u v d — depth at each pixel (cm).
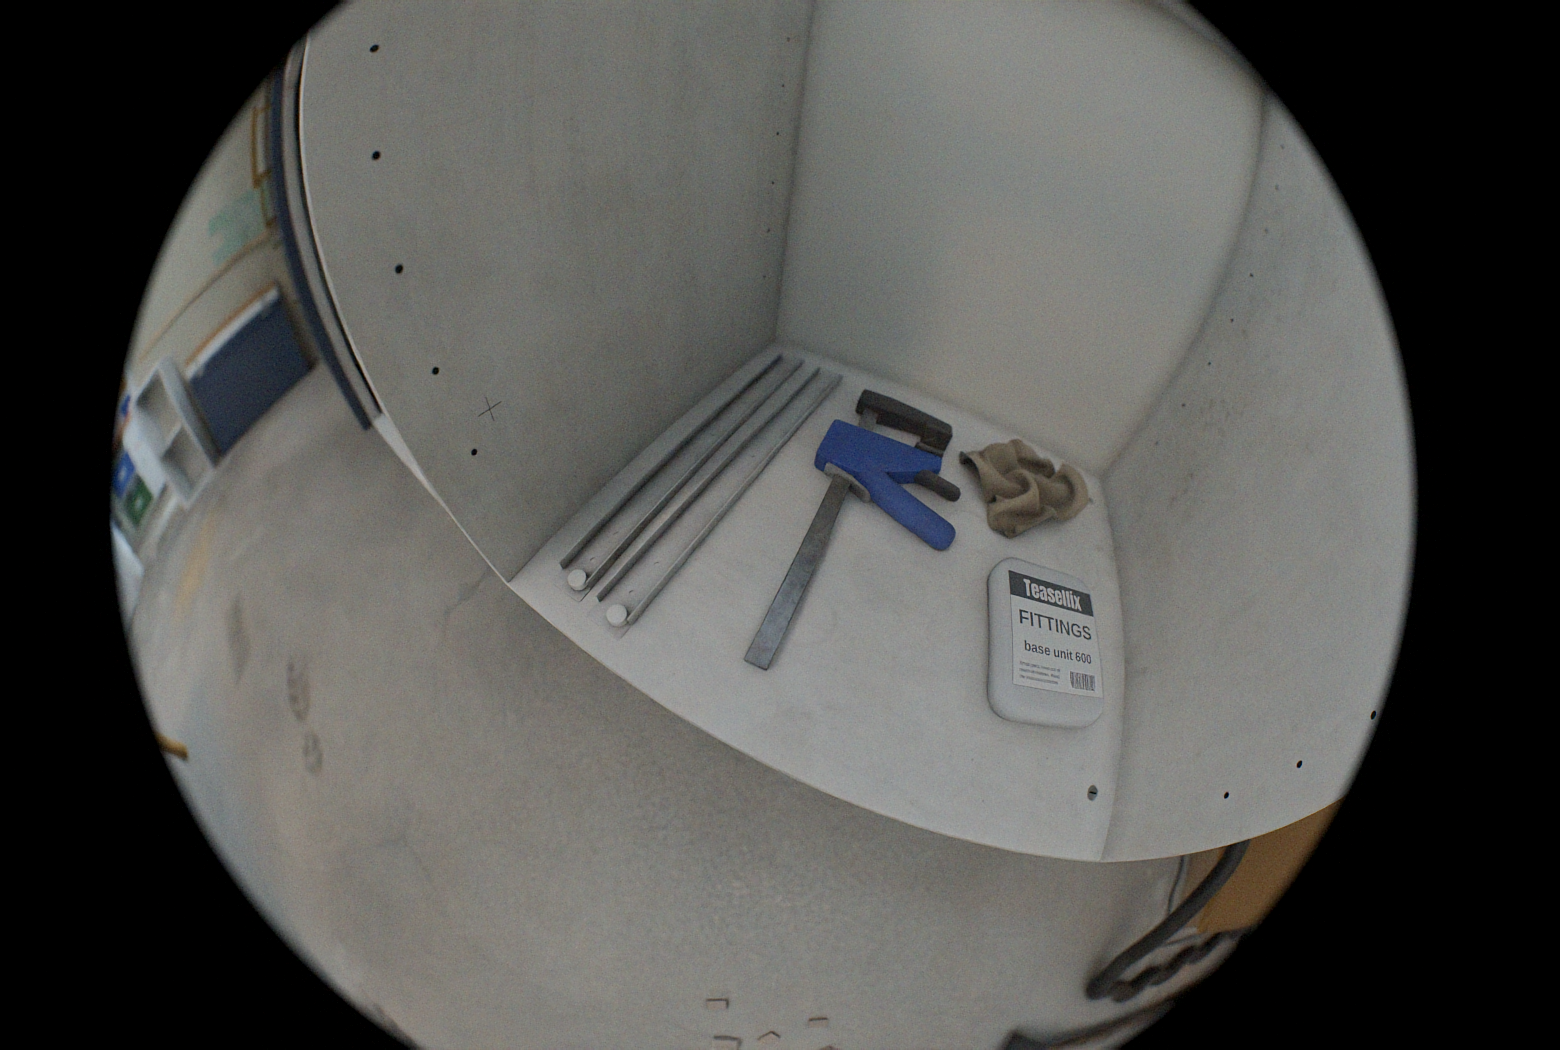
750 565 31.4
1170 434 28.9
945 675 25.9
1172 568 23.8
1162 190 17.0
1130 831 13.0
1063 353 37.6
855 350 53.3
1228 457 18.4
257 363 66.1
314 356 108.0
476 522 22.8
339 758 22.2
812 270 47.8
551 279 20.4
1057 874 21.7
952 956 17.3
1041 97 18.4
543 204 16.6
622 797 30.2
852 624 28.6
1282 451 11.0
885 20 18.7
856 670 26.1
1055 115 19.1
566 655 40.0
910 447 39.6
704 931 21.1
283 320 73.8
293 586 35.9
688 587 29.6
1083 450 43.6
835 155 35.0
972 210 32.6
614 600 28.0
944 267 39.1
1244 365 15.9
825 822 29.9
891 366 52.2
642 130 18.8
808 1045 10.2
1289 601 8.2
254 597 30.4
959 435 46.5
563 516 31.8
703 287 35.8
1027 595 27.6
